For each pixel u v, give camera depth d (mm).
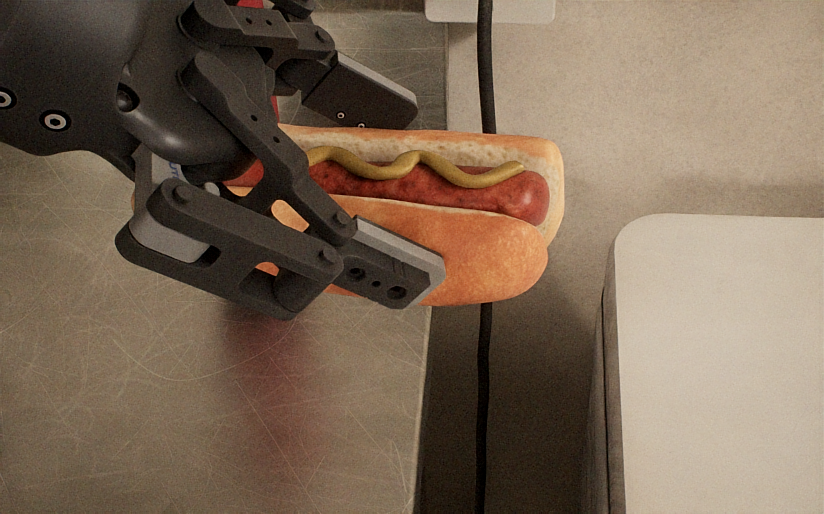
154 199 345
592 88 849
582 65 837
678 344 714
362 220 397
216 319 746
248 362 723
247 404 703
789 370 700
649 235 772
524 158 436
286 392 708
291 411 699
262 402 703
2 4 334
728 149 878
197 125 372
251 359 724
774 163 884
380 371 716
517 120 874
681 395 690
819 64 823
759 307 731
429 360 739
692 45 820
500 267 415
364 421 693
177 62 385
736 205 914
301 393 707
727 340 715
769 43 814
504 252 412
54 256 784
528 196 419
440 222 417
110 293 762
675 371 701
